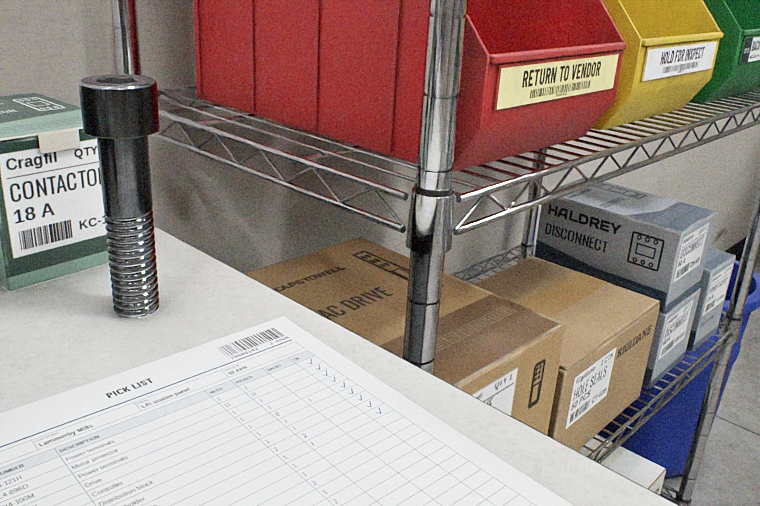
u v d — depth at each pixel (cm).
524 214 159.0
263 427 33.7
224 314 43.8
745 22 104.7
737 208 275.7
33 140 43.3
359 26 59.0
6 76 73.8
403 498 29.8
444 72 47.1
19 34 73.5
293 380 37.4
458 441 33.5
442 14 45.9
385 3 56.5
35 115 47.5
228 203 99.5
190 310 44.1
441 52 46.7
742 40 87.9
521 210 58.0
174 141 71.2
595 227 102.6
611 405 93.4
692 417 161.1
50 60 76.5
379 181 120.8
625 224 99.3
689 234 96.6
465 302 76.4
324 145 109.2
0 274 45.2
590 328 87.4
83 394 35.3
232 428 33.5
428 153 49.3
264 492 29.7
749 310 150.0
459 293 78.3
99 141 38.8
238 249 103.3
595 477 31.7
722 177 251.1
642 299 95.7
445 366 64.4
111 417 33.7
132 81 39.5
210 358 38.9
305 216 110.9
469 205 142.3
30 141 43.2
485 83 51.9
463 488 30.5
